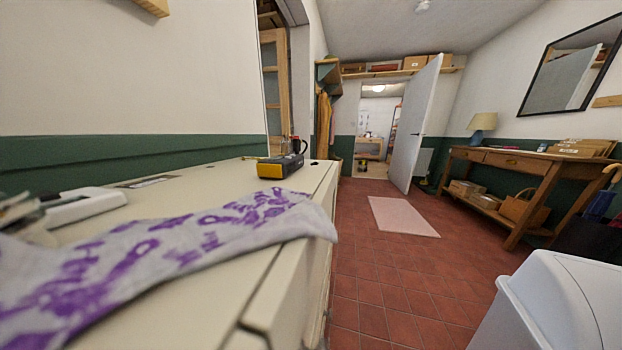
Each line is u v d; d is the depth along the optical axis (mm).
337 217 1710
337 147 3241
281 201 192
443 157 2636
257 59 643
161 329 66
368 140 5052
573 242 902
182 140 376
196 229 134
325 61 1485
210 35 423
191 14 367
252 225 141
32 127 186
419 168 2908
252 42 600
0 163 165
